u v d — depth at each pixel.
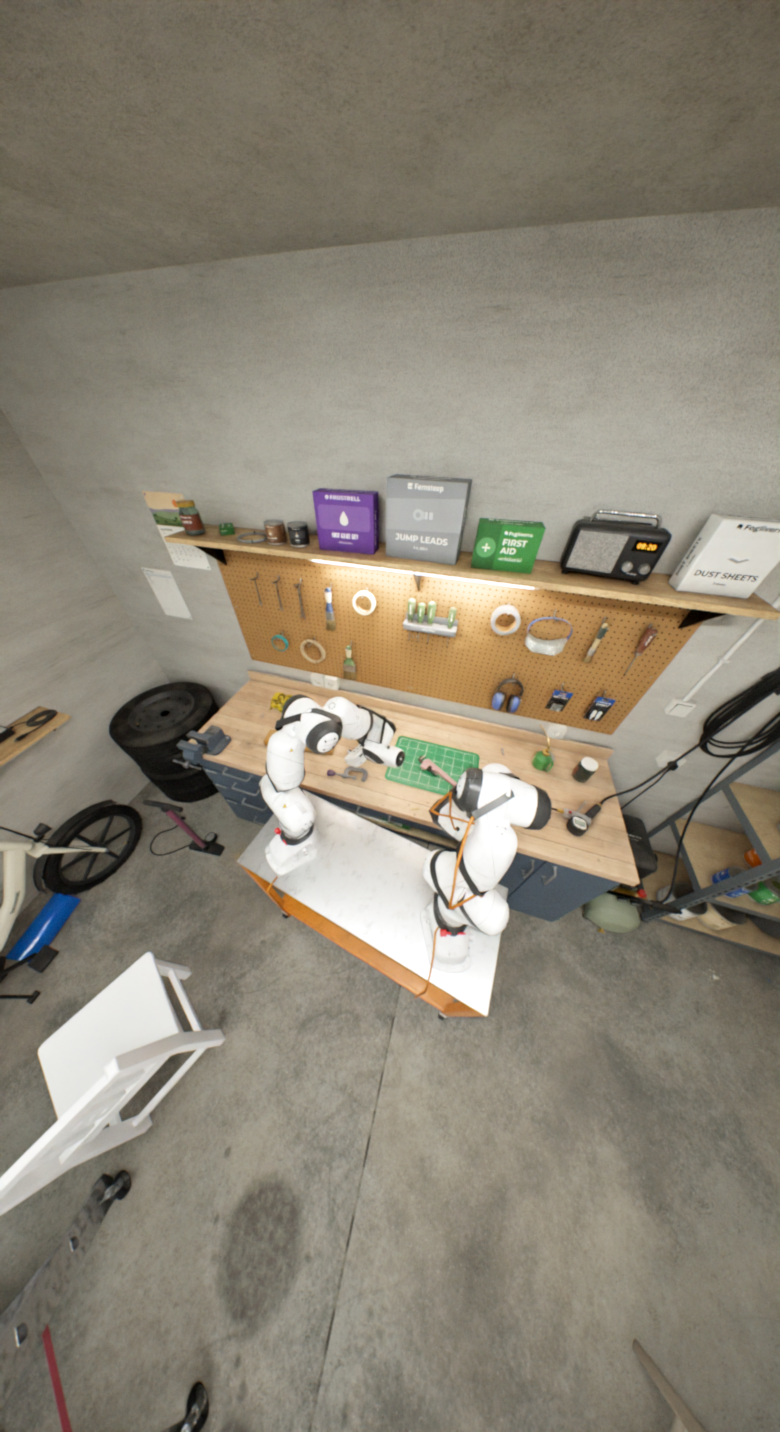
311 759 1.581
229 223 0.691
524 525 0.936
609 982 1.628
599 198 0.588
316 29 0.333
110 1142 1.077
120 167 0.529
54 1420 0.874
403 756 1.253
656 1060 1.426
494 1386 0.922
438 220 0.670
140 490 1.412
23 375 1.220
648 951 1.725
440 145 0.481
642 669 1.256
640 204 0.600
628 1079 1.383
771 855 1.237
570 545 0.956
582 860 1.236
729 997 1.586
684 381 0.764
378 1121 1.293
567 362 0.800
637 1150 1.244
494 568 1.030
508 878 1.536
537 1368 0.942
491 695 1.574
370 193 0.592
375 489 1.131
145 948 1.706
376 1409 0.897
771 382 0.725
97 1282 1.030
